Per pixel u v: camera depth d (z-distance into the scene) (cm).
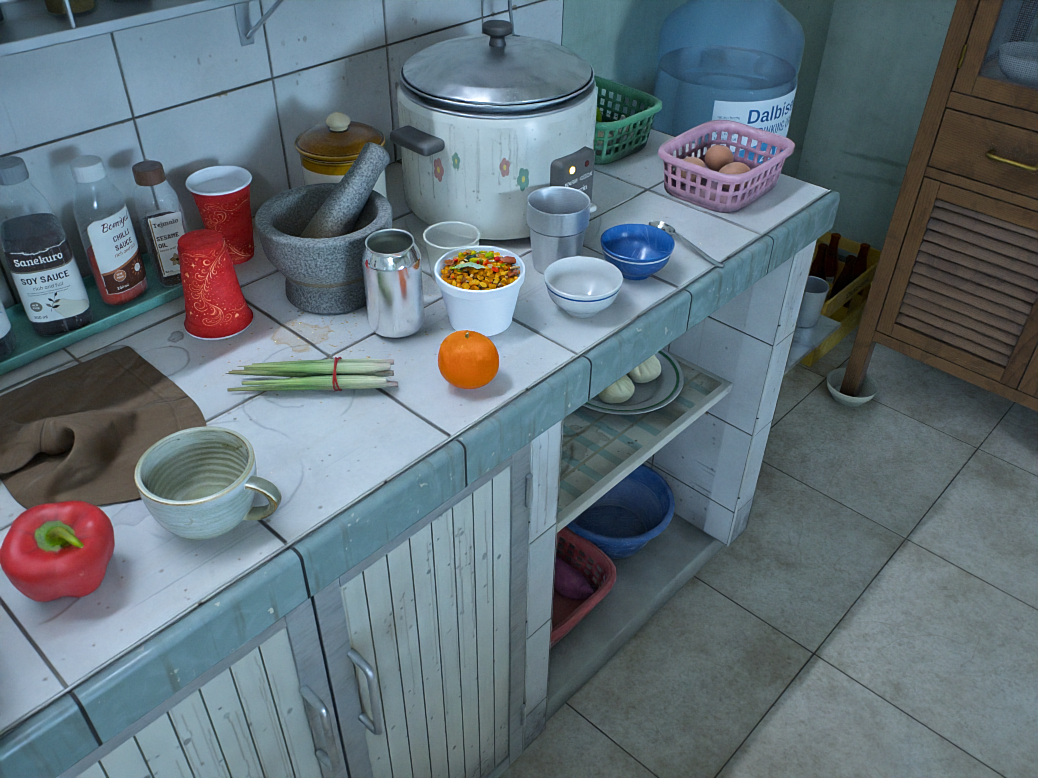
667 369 159.6
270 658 84.9
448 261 104.4
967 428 220.5
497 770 139.9
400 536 91.5
